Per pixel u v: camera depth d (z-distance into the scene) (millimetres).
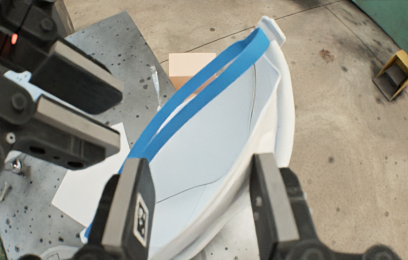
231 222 281
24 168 294
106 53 388
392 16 1545
